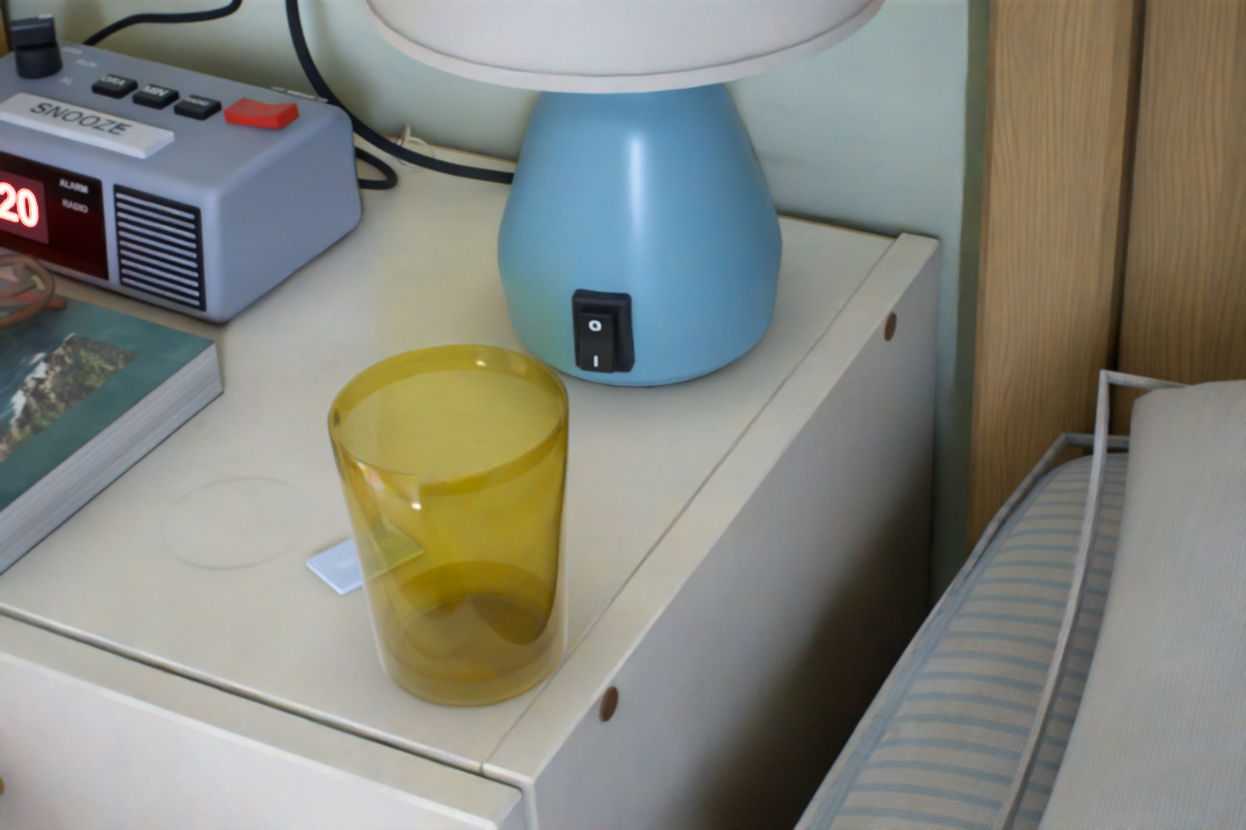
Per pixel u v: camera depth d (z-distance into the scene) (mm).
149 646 752
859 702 997
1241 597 623
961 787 715
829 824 715
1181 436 730
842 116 960
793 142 978
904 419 962
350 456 840
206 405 871
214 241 896
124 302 940
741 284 848
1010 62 843
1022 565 817
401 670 737
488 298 929
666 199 826
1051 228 873
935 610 811
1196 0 812
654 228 828
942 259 975
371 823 705
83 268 940
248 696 735
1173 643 624
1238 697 587
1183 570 652
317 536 800
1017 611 792
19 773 787
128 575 785
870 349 898
